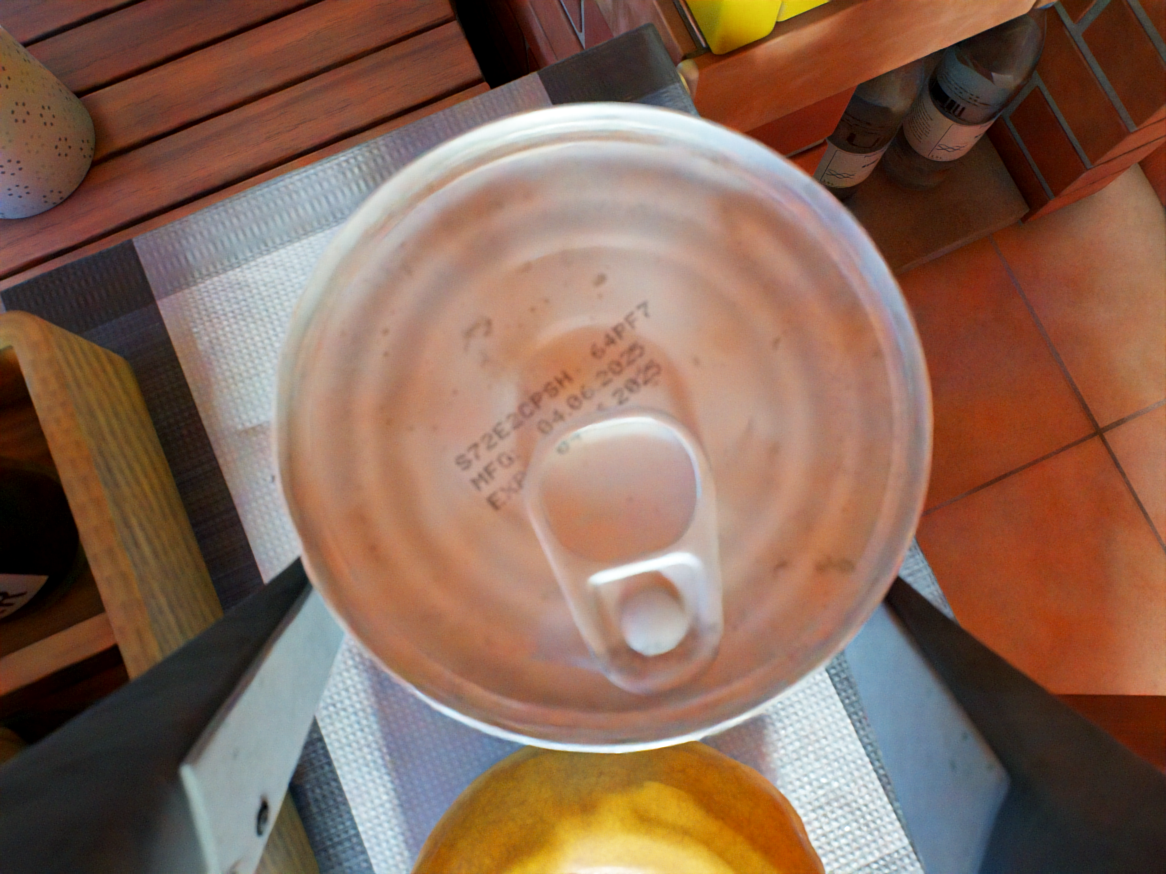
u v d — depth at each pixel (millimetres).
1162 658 972
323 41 607
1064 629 977
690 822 171
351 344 110
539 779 176
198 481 218
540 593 105
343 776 207
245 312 226
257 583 214
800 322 111
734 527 107
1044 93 925
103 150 593
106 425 193
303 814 205
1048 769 78
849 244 113
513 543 106
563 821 170
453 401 110
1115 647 974
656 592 104
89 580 207
